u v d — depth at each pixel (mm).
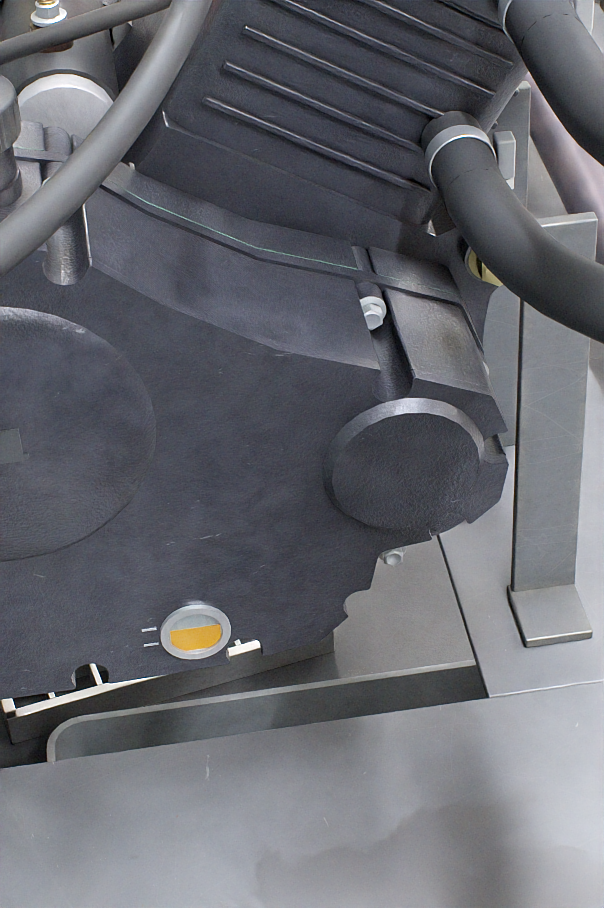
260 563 706
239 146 690
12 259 475
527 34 624
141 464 664
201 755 784
